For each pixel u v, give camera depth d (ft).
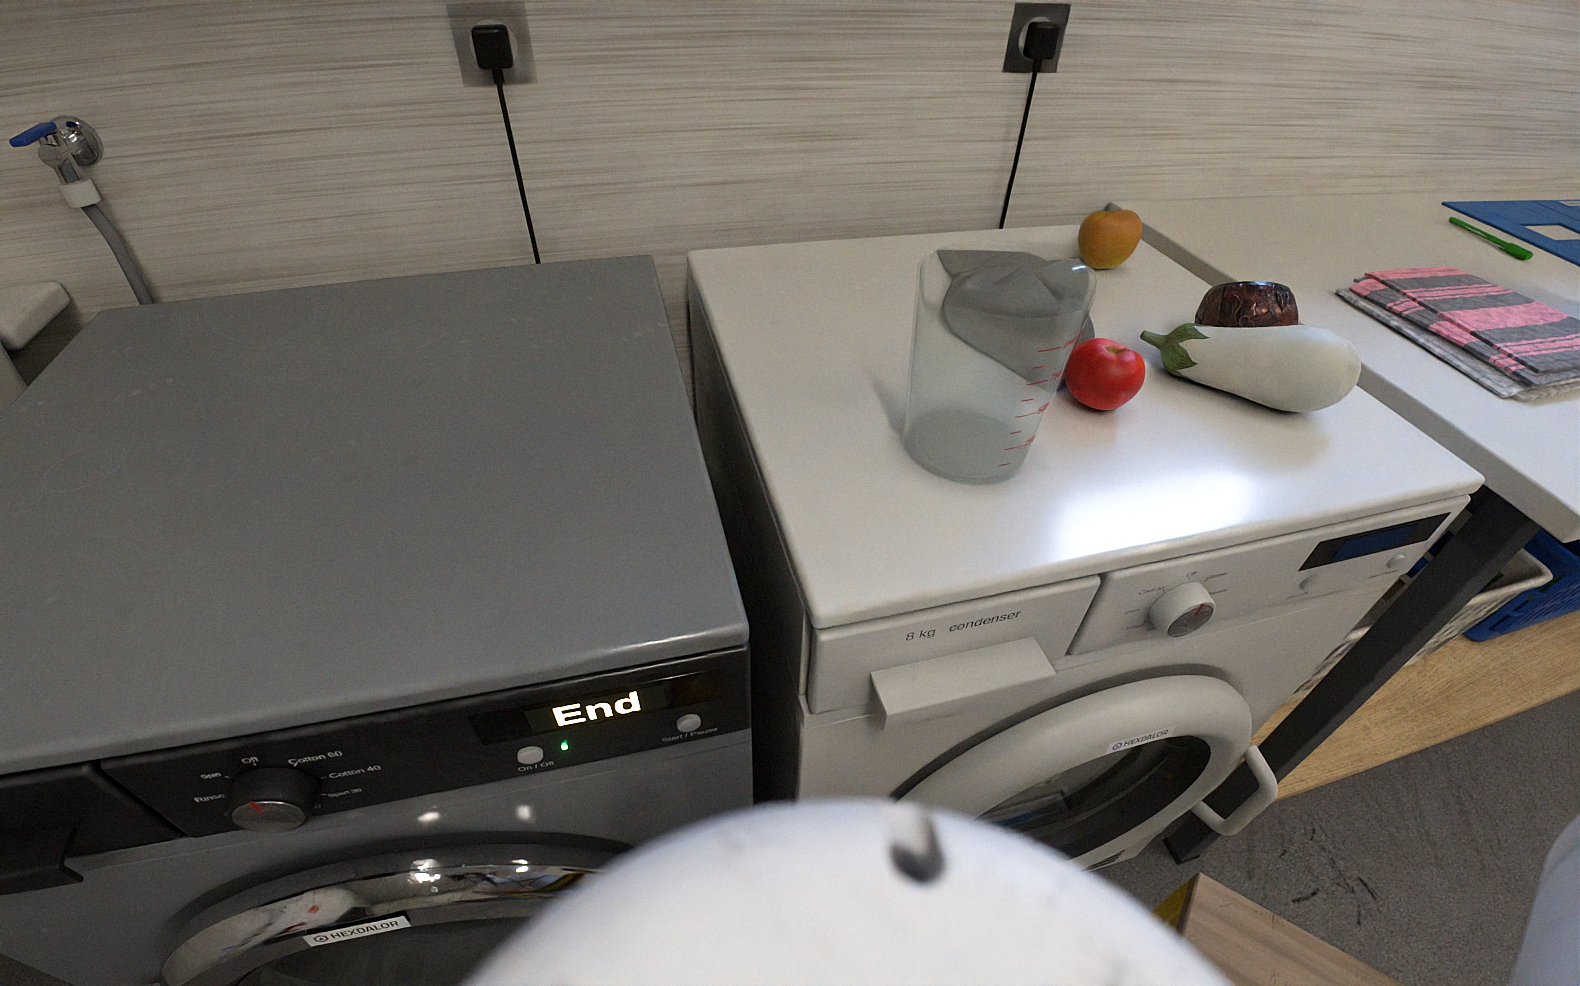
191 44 2.094
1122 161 3.245
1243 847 3.776
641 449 1.802
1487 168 3.839
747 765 1.801
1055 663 1.869
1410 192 3.781
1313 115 3.328
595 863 1.835
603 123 2.591
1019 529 1.629
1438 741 3.729
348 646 1.322
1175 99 3.101
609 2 2.342
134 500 1.595
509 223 2.739
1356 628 3.152
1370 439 1.953
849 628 1.501
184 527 1.536
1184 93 3.091
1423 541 1.978
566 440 1.819
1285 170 3.505
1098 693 2.020
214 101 2.211
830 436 1.869
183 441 1.766
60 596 1.373
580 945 0.200
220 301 2.340
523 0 2.273
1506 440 1.980
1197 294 2.614
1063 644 1.780
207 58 2.131
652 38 2.448
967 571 1.526
